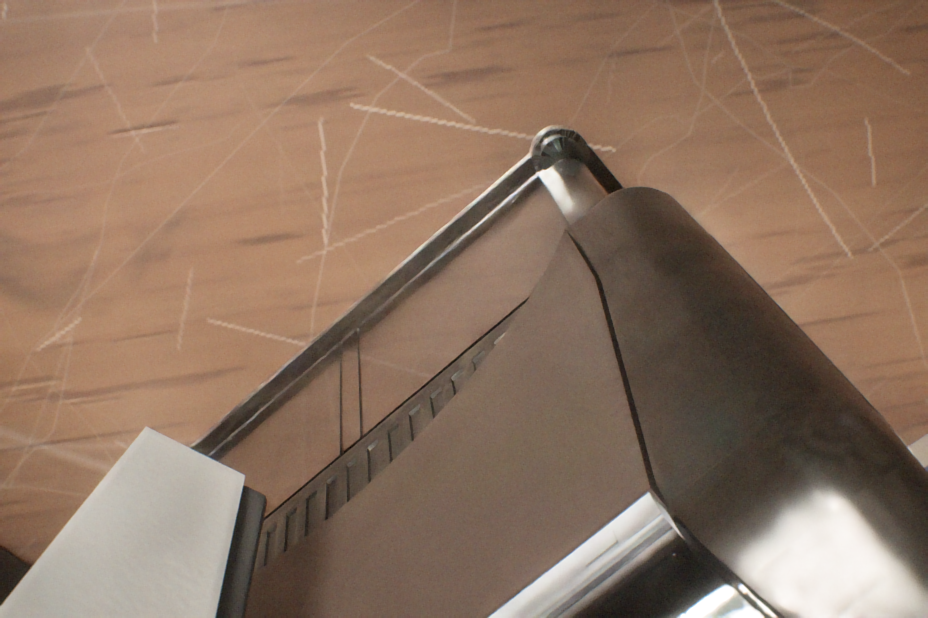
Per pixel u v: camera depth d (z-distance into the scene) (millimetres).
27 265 128
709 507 58
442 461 83
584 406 75
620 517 63
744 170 131
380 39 123
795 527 55
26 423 134
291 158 126
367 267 131
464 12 123
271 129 125
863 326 138
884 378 141
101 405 134
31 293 129
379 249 131
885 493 54
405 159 128
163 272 129
